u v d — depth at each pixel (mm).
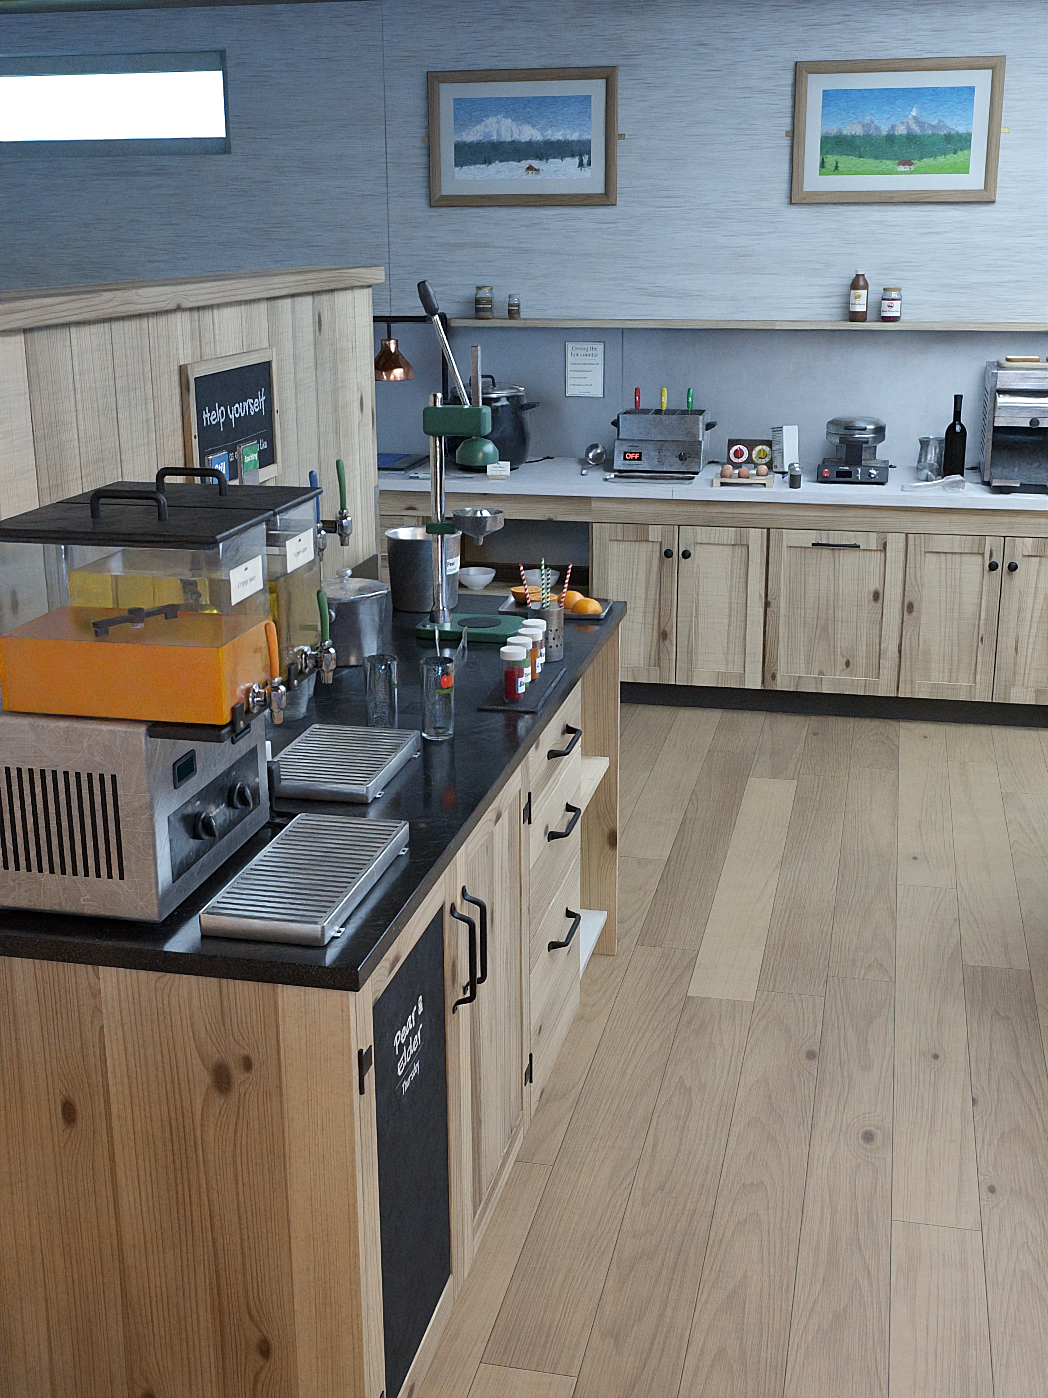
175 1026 2035
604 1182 3097
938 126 5903
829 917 4262
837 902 4355
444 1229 2510
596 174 6219
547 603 3257
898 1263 2852
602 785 3933
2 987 2078
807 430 6303
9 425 2279
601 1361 2613
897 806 5061
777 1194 3056
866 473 5816
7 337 2260
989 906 4324
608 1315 2722
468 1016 2567
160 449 2752
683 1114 3331
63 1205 2153
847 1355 2623
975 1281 2803
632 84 6109
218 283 2887
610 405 6448
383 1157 2161
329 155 6437
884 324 6008
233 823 2258
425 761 2697
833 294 6155
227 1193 2088
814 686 5908
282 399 3286
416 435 6660
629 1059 3550
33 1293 2206
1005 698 5765
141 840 2018
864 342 6166
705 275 6241
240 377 3044
